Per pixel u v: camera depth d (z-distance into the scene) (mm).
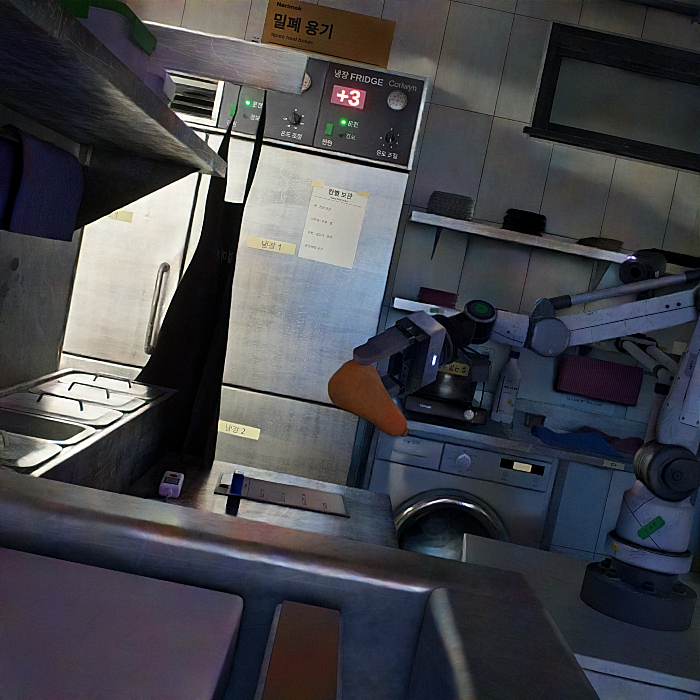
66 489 368
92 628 279
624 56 3701
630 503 1349
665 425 1345
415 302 3499
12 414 1393
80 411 1481
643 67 3698
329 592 346
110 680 248
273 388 2991
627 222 3741
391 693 348
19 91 1174
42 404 1475
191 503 1558
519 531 3245
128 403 1650
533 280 3756
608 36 3689
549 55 3694
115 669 255
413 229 3741
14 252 1540
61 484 373
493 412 3634
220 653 281
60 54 864
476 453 3222
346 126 2933
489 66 3699
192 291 1946
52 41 809
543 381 3783
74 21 831
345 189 2950
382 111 2930
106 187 1764
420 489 3234
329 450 3005
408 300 3498
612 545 1354
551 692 262
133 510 358
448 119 3712
